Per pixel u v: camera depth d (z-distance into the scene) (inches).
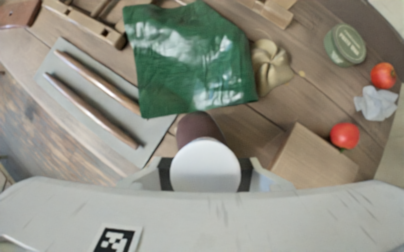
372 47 13.74
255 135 13.14
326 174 11.57
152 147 12.76
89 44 13.51
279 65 12.70
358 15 12.13
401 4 8.36
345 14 13.10
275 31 13.80
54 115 13.02
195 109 13.09
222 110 13.24
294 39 13.78
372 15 11.01
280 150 11.80
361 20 12.32
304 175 11.55
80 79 13.05
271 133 13.17
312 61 13.66
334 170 11.60
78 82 13.03
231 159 3.63
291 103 13.36
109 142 12.73
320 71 13.61
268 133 13.17
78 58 13.19
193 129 6.99
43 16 13.74
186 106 13.02
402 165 18.70
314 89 13.48
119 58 13.43
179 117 13.15
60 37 13.33
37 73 13.05
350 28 12.31
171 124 13.11
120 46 13.02
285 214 2.08
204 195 2.57
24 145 46.46
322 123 13.28
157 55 13.35
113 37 12.25
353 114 13.40
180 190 3.64
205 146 3.66
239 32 11.72
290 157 11.63
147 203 2.34
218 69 12.20
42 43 13.50
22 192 2.18
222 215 2.15
